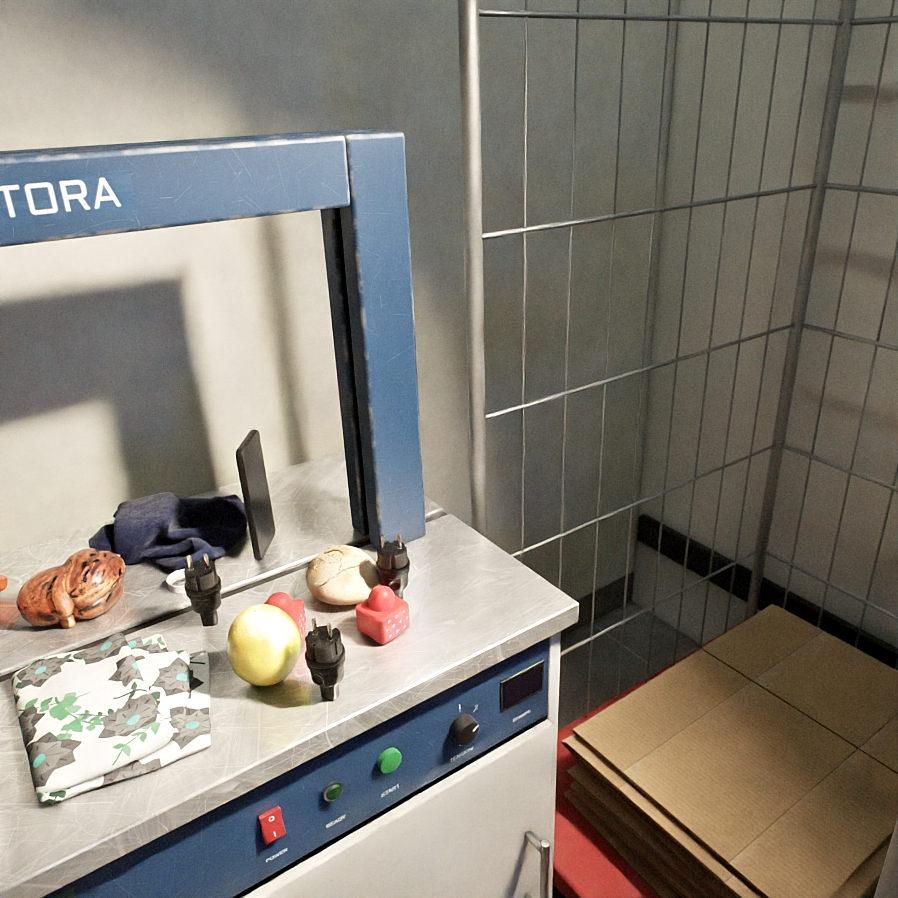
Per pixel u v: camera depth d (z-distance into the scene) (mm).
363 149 865
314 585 961
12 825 694
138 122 1114
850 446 1569
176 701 810
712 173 1660
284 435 1419
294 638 829
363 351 956
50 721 778
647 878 1257
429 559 1063
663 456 1999
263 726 794
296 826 839
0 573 1055
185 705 807
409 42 1308
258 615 818
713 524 1922
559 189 1599
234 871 808
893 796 1199
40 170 695
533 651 979
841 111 1408
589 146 1607
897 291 1412
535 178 1554
